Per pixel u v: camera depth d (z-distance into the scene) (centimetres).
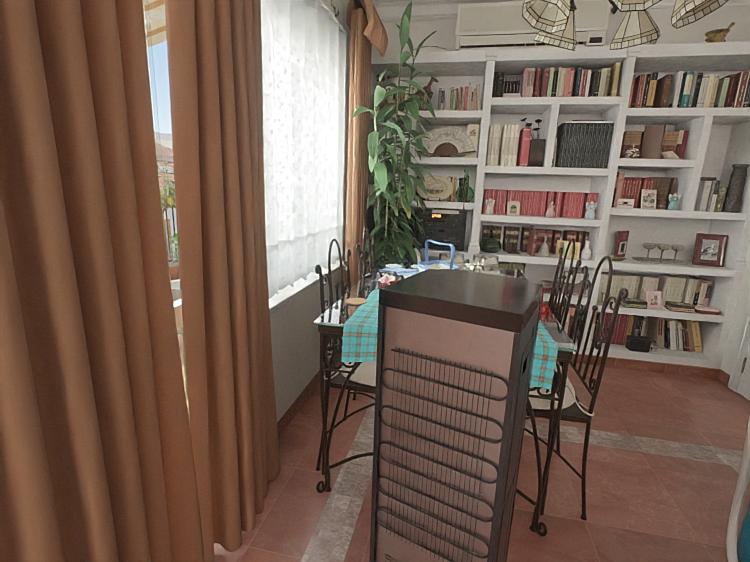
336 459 180.0
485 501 89.3
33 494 64.2
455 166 311.2
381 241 272.1
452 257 183.1
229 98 107.0
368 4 224.1
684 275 300.1
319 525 144.7
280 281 180.9
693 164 253.3
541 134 291.1
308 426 203.8
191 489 109.9
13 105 58.7
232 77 107.4
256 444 139.3
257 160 125.5
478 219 287.4
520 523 148.8
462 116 275.3
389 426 99.1
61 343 67.0
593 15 260.1
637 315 289.7
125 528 85.7
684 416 225.6
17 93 58.2
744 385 249.6
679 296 282.5
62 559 70.0
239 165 117.5
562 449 192.7
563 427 210.8
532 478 172.4
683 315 270.9
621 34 181.1
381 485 104.9
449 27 297.0
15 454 61.9
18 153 60.4
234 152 110.9
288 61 164.1
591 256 285.6
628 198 276.7
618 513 155.1
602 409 229.9
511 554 135.9
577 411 146.3
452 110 286.8
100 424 80.5
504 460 84.4
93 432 72.9
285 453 182.8
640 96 255.2
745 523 137.6
